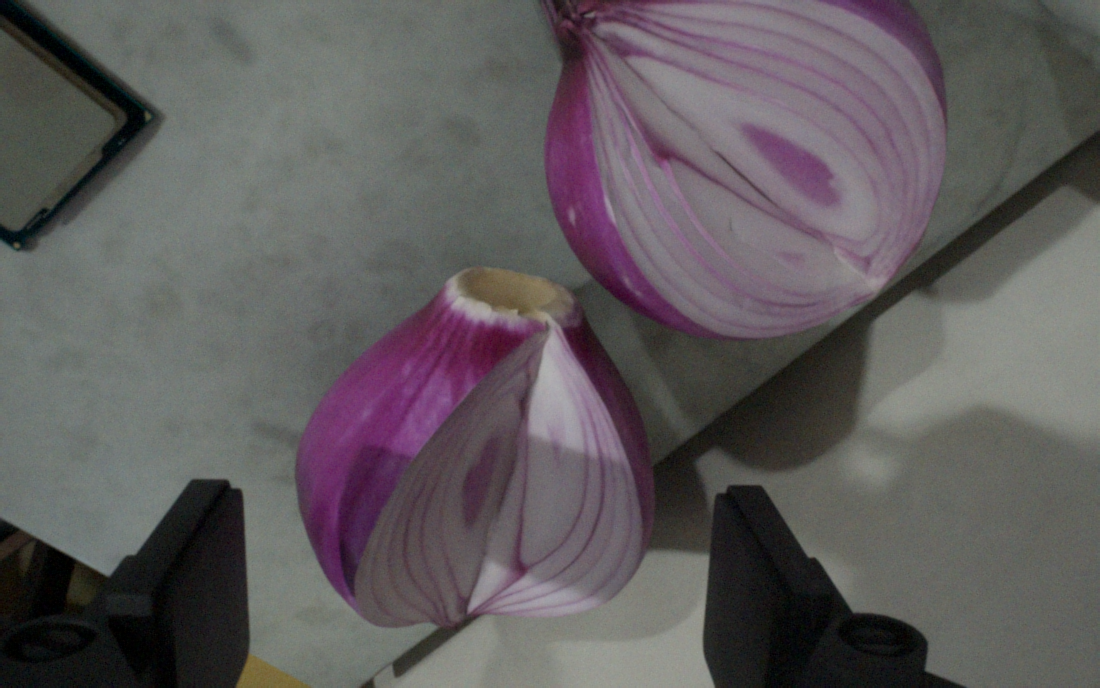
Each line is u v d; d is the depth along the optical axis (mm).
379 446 184
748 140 180
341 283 221
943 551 231
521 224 225
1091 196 266
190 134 195
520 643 288
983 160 250
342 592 196
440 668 300
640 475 198
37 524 232
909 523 240
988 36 232
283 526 252
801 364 290
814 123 175
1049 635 207
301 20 190
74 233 199
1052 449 231
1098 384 234
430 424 181
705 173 180
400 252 221
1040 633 208
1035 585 215
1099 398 231
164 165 197
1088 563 211
